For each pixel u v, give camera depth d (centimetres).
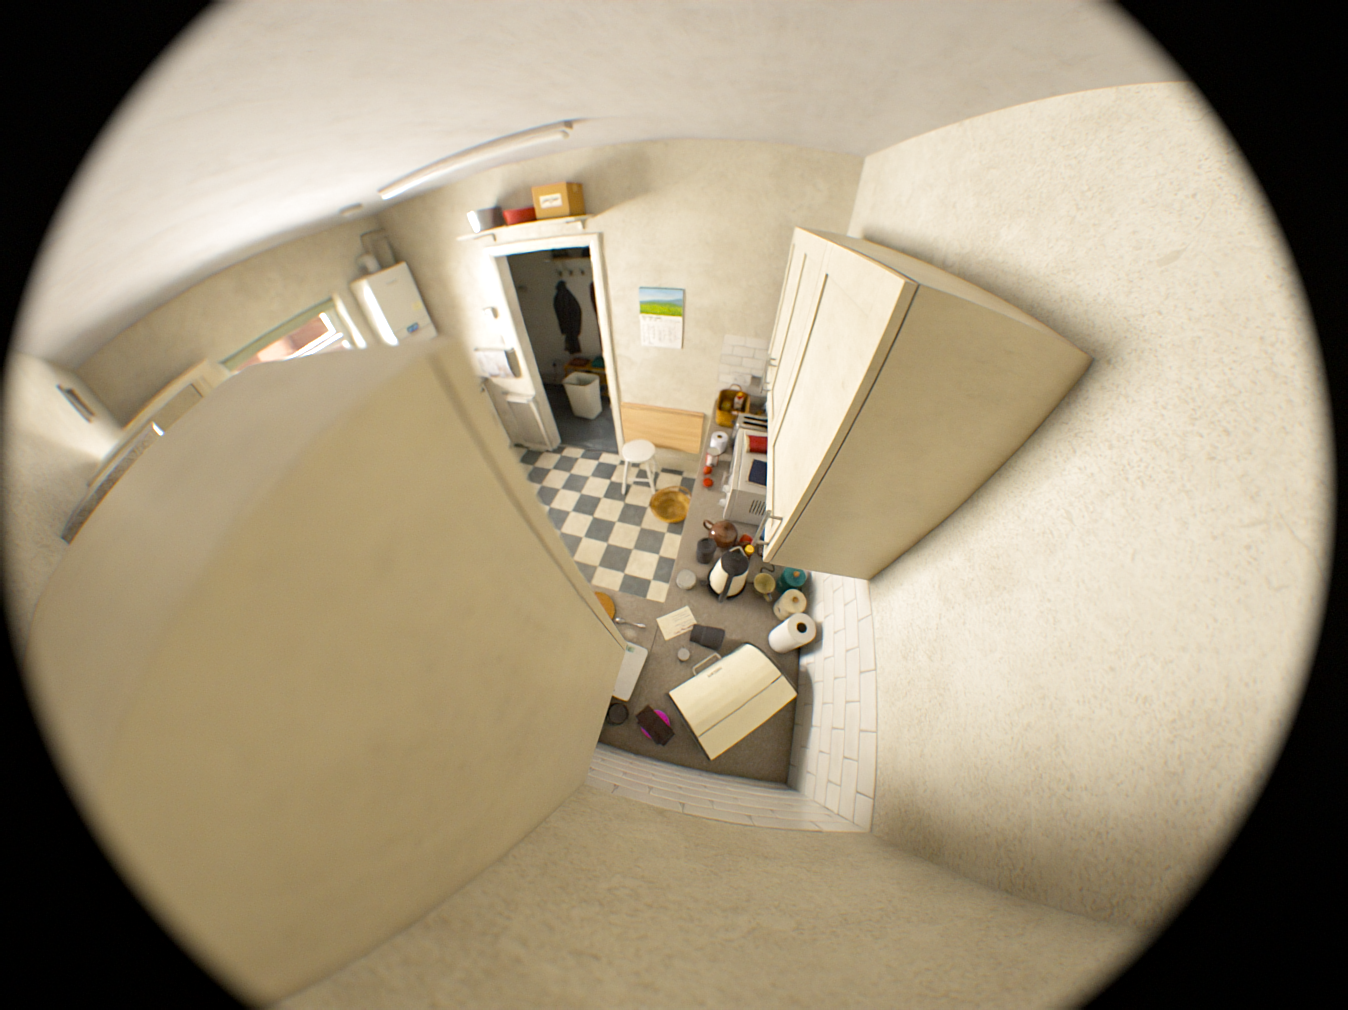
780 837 36.6
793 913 16.0
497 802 18.0
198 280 53.3
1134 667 11.0
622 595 128.4
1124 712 10.2
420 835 9.7
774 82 40.8
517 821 21.3
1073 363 21.6
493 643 17.4
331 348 162.5
